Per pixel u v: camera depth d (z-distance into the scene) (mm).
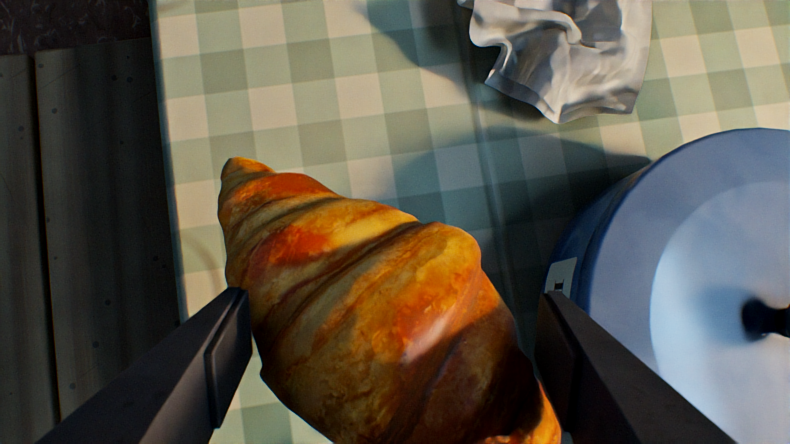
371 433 131
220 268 325
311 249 148
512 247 338
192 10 347
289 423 315
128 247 616
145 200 625
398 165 341
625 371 116
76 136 630
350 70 348
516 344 149
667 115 357
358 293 135
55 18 1111
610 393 109
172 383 109
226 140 336
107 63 644
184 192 330
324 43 349
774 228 266
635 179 271
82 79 640
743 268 262
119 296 608
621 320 256
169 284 613
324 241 150
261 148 337
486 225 339
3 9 1107
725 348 256
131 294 609
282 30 349
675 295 258
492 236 338
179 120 336
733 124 359
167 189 332
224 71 342
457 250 148
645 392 109
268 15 349
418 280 137
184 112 337
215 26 346
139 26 1119
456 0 359
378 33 352
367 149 341
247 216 163
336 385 131
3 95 631
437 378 134
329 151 339
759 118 360
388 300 133
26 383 589
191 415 117
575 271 283
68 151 627
